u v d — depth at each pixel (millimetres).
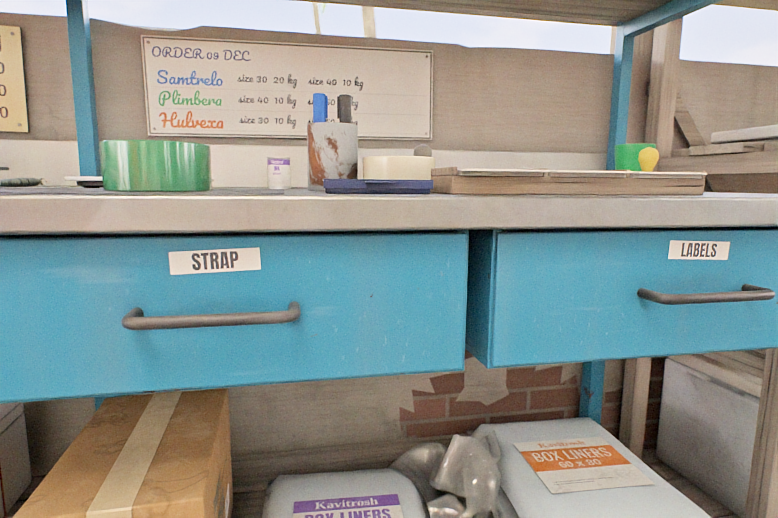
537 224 526
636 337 602
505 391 1323
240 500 977
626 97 1185
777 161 929
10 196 423
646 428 1435
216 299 493
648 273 591
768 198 582
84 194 437
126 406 847
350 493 905
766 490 957
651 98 1231
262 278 500
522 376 1327
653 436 1444
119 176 468
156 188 471
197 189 499
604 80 1236
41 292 460
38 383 472
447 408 1296
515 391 1329
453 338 552
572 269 570
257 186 1074
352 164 718
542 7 1061
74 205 433
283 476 965
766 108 1347
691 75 1285
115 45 1007
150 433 756
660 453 1347
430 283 537
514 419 1341
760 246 619
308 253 505
